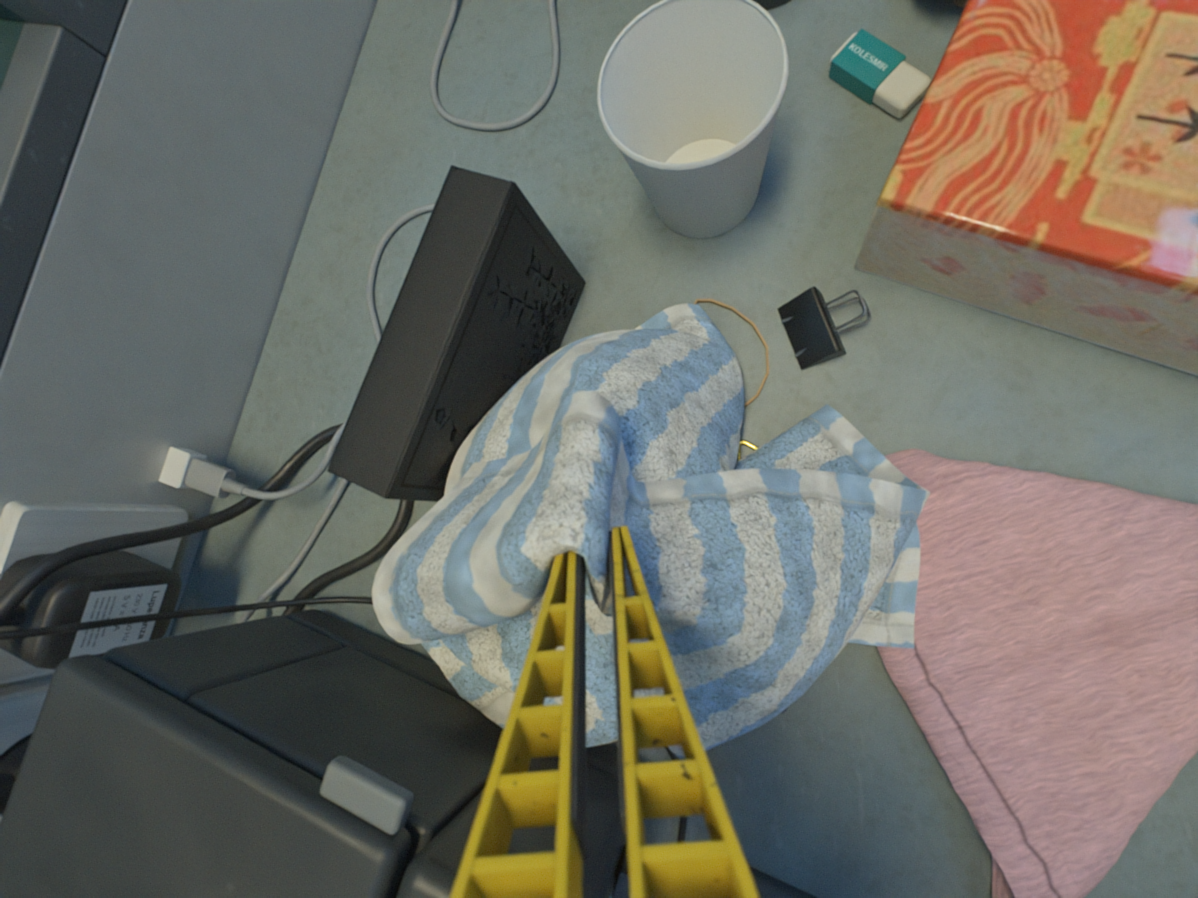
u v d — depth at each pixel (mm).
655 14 240
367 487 224
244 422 364
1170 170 200
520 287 256
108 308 283
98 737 199
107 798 195
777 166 301
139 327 299
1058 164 209
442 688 283
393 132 362
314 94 356
